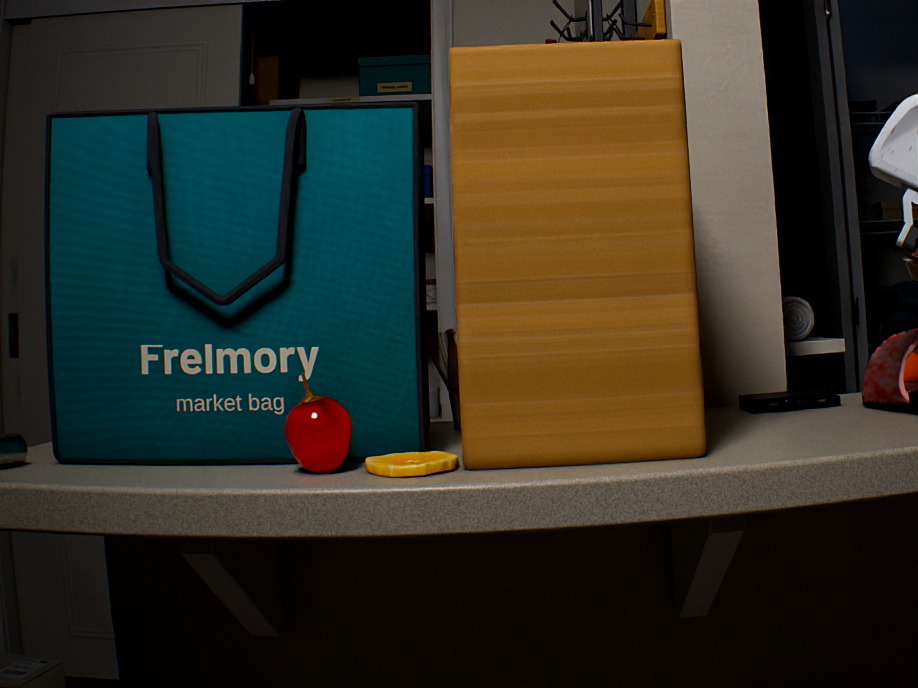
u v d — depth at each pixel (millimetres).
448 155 2499
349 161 772
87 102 2449
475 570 893
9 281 2380
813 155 2422
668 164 732
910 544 946
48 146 723
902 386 861
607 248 720
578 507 637
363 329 755
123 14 2498
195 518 604
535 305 710
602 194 726
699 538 763
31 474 631
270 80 2962
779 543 931
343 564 879
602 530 914
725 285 1077
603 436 698
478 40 2572
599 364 706
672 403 705
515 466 690
